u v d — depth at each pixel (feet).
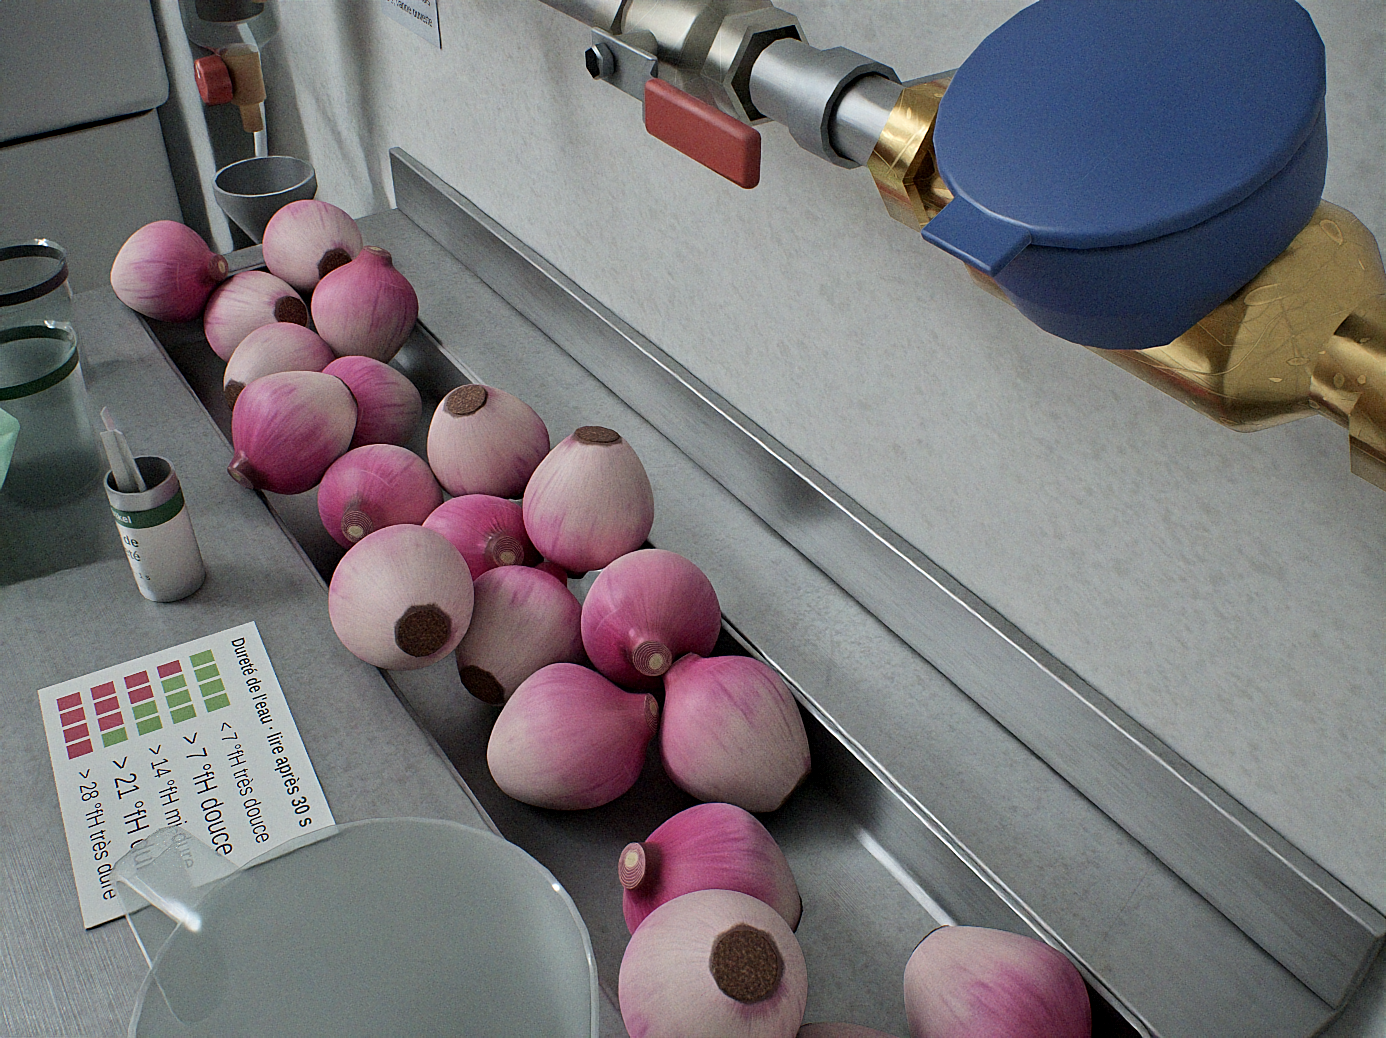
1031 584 1.868
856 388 2.059
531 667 2.083
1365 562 1.387
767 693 1.946
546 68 2.545
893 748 1.946
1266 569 1.503
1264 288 0.972
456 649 2.130
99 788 1.868
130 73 3.762
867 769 1.930
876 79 1.359
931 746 1.949
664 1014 1.464
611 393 2.714
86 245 3.946
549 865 1.950
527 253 2.858
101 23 3.647
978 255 0.962
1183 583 1.621
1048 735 1.892
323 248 2.970
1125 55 0.997
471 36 2.776
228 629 2.136
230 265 3.168
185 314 2.942
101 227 3.944
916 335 1.889
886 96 1.329
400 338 2.873
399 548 1.986
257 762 1.910
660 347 2.555
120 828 1.811
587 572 2.484
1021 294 1.044
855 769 1.960
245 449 2.395
